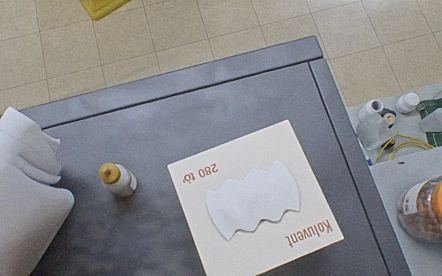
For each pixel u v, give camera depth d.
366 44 2.151
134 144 0.436
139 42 2.177
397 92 2.063
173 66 2.129
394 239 0.401
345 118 0.441
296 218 0.342
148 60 2.142
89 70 2.130
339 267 0.394
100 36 2.192
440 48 2.136
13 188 0.209
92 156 0.432
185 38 2.180
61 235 0.407
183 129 0.440
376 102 1.116
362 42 2.155
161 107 0.448
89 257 0.400
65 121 0.446
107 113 0.448
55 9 2.250
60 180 0.425
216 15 2.221
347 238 0.402
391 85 2.075
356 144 0.432
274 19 2.207
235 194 0.342
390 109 1.186
